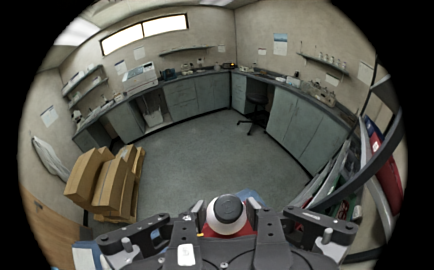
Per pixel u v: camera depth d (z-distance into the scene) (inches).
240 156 58.80
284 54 40.16
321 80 30.14
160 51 48.71
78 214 27.59
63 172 23.90
